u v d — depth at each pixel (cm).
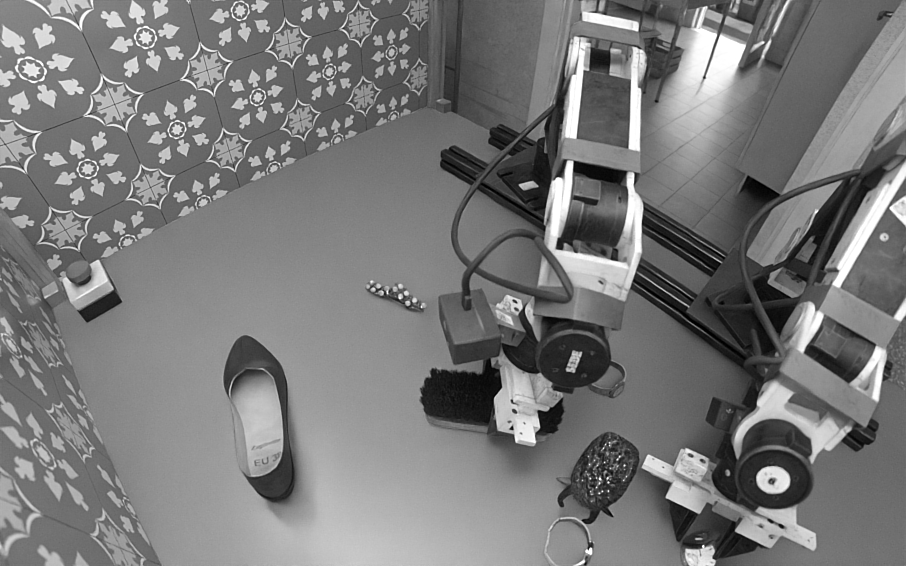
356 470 54.6
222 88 75.2
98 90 60.2
